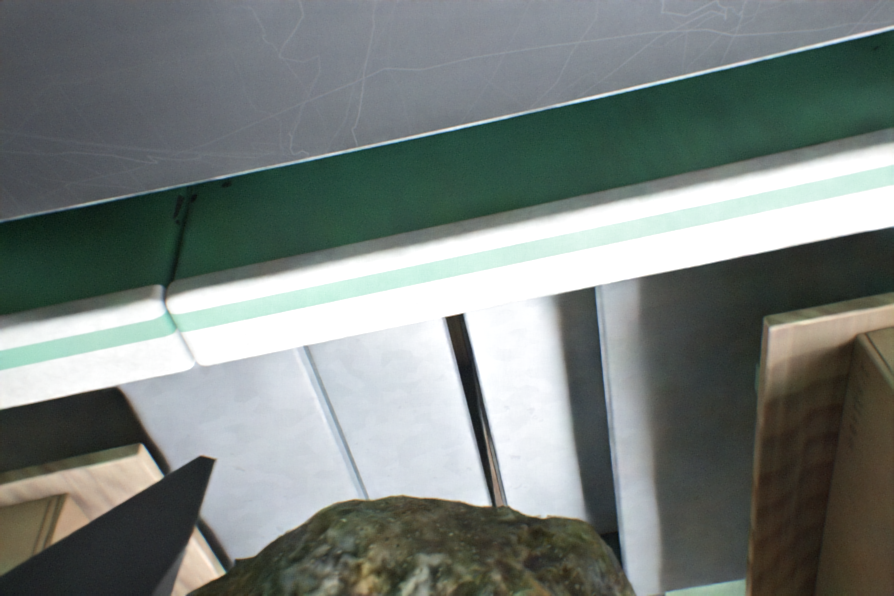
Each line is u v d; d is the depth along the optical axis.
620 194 0.220
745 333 0.594
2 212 0.241
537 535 0.079
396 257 0.220
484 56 0.225
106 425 0.590
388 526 0.075
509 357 0.681
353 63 0.222
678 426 0.653
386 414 0.710
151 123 0.228
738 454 0.682
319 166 0.259
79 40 0.212
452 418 0.722
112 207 0.263
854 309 0.441
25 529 0.455
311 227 0.237
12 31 0.210
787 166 0.216
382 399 0.698
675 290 0.562
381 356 0.666
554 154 0.242
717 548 0.766
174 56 0.217
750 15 0.225
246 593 0.076
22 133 0.227
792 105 0.238
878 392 0.438
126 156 0.234
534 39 0.223
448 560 0.073
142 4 0.208
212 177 0.240
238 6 0.210
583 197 0.222
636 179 0.227
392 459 0.748
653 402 0.632
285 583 0.074
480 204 0.231
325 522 0.077
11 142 0.228
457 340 1.124
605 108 0.254
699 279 0.558
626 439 0.657
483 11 0.217
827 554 0.568
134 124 0.228
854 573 0.528
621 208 0.218
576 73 0.231
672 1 0.221
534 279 0.229
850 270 0.566
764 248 0.230
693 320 0.581
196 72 0.220
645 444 0.663
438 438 0.736
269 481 0.647
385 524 0.075
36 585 0.053
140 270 0.237
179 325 0.228
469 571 0.073
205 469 0.077
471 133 0.258
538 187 0.232
